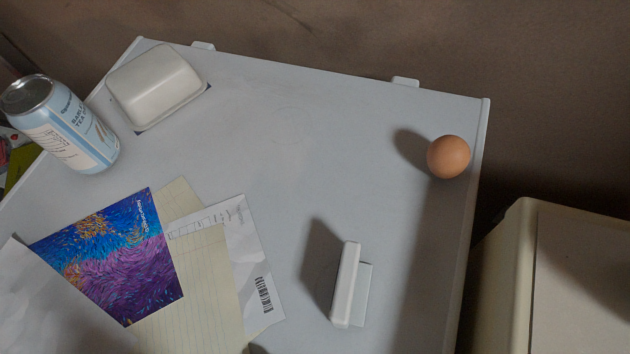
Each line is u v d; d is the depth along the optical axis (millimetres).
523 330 238
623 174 555
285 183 405
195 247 375
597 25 381
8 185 1138
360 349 313
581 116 489
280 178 409
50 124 351
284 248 367
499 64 464
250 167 421
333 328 324
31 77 362
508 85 487
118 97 441
